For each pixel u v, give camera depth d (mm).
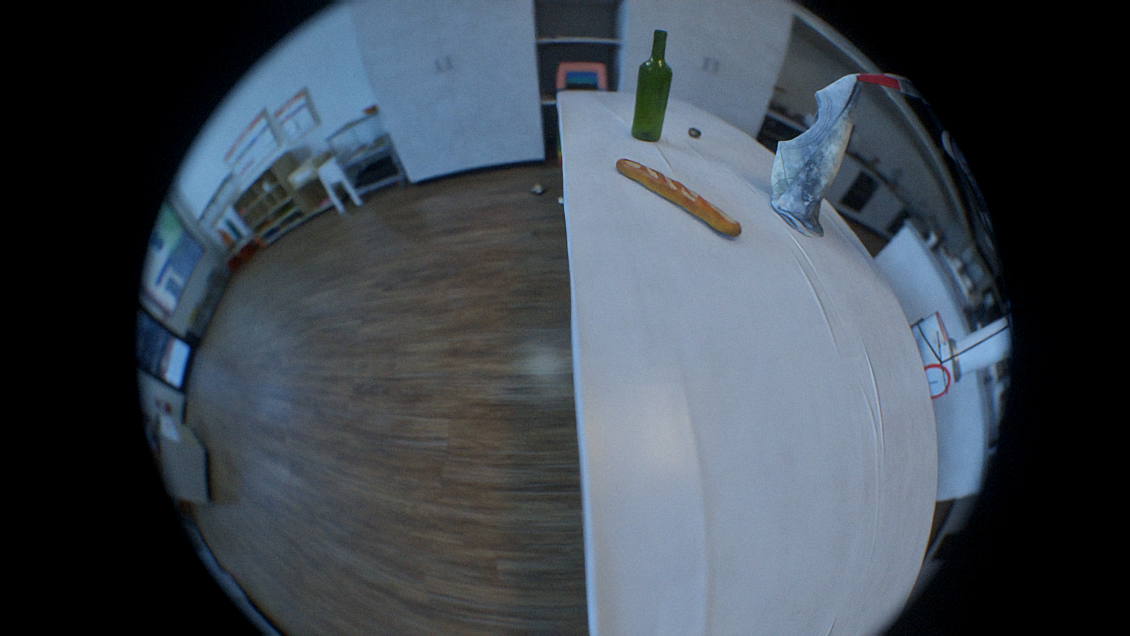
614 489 170
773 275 265
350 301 1198
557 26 802
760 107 995
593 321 233
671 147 445
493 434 896
